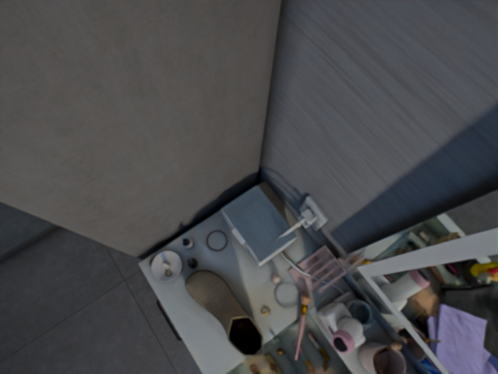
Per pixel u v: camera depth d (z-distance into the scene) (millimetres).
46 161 407
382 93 394
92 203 560
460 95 308
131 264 1696
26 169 398
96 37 311
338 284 941
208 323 900
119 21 312
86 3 279
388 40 342
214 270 953
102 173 504
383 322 863
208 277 891
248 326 859
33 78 306
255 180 1062
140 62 369
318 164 659
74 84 339
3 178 387
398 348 731
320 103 525
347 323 725
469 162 343
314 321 906
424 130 371
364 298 885
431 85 329
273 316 908
